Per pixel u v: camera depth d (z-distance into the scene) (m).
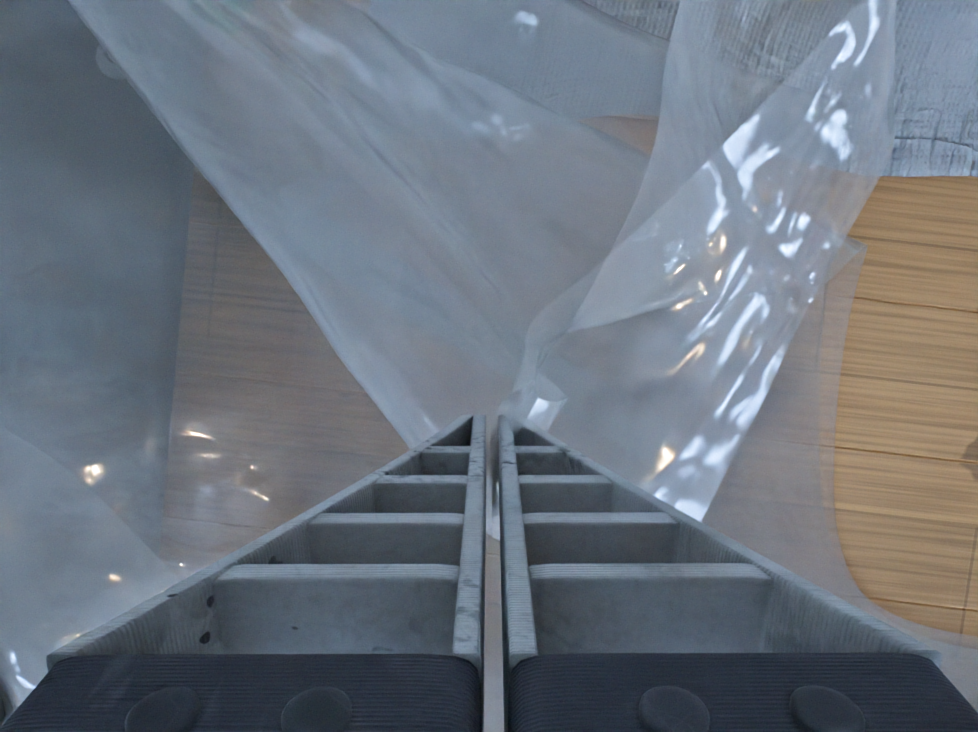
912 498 0.213
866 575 0.214
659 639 0.063
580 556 0.073
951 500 0.213
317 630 0.063
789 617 0.060
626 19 0.193
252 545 0.067
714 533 0.069
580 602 0.062
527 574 0.061
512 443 0.098
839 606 0.056
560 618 0.062
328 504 0.076
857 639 0.054
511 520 0.072
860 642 0.054
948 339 0.210
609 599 0.062
